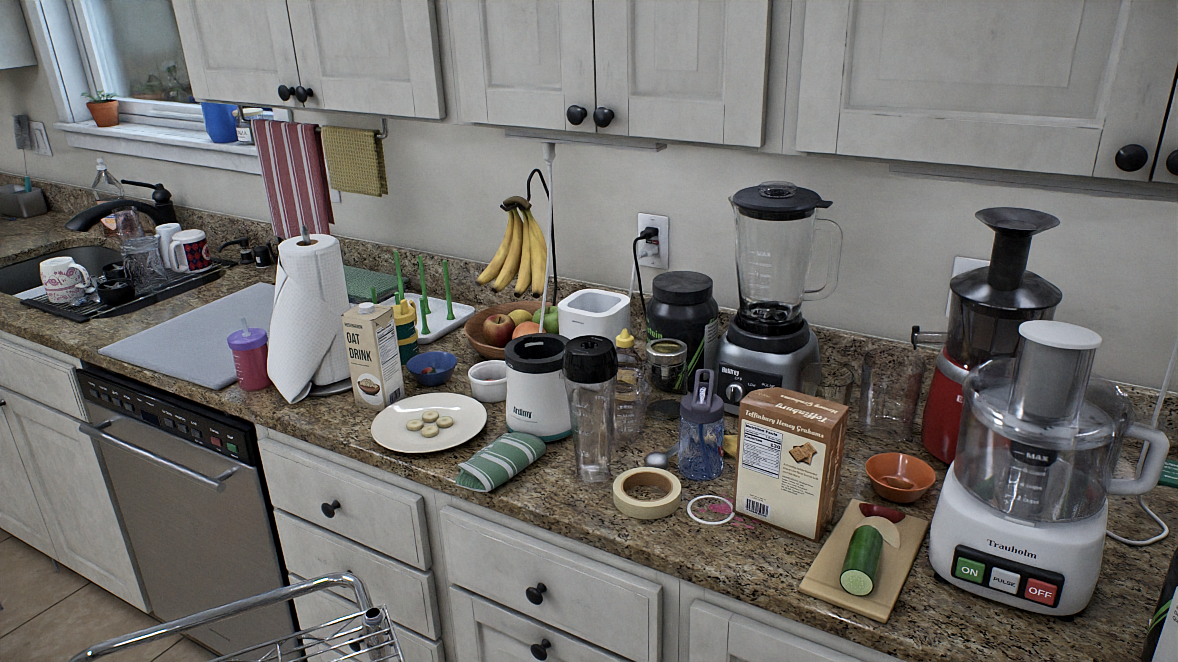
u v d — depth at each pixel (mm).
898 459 1337
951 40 1044
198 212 2544
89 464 2091
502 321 1798
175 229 2356
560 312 1633
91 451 2055
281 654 1169
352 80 1594
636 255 1693
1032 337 965
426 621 1553
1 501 2540
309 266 1578
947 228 1446
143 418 1838
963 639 1035
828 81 1138
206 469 1781
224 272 2388
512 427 1481
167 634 1253
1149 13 931
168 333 1948
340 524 1583
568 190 1829
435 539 1478
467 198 1989
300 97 1642
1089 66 983
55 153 2887
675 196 1698
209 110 2314
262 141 1867
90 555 2322
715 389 1538
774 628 1140
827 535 1224
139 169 2658
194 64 1816
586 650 1342
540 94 1386
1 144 3060
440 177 2009
